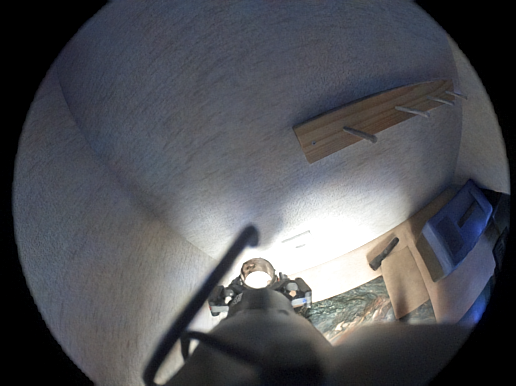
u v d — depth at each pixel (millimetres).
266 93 194
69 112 107
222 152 250
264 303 119
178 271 321
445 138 212
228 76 173
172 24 95
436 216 250
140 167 247
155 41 108
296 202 333
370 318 307
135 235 257
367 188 321
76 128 140
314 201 335
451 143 217
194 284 343
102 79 112
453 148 227
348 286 427
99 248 165
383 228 448
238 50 148
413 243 366
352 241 469
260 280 604
